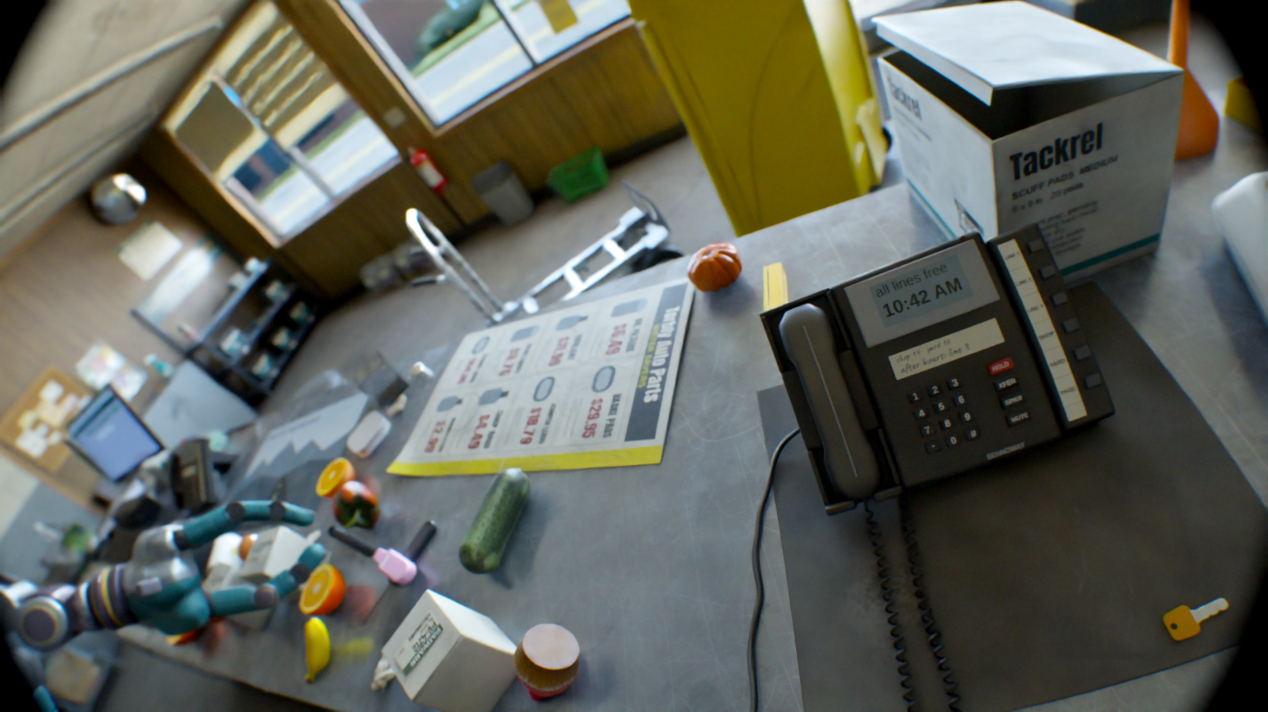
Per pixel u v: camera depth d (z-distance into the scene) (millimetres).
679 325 755
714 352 694
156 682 2613
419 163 4040
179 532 562
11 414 2973
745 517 517
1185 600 273
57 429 3274
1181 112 465
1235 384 332
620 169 3946
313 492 990
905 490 427
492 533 615
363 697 588
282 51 3546
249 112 3972
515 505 645
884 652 370
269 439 1311
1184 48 431
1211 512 294
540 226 3969
